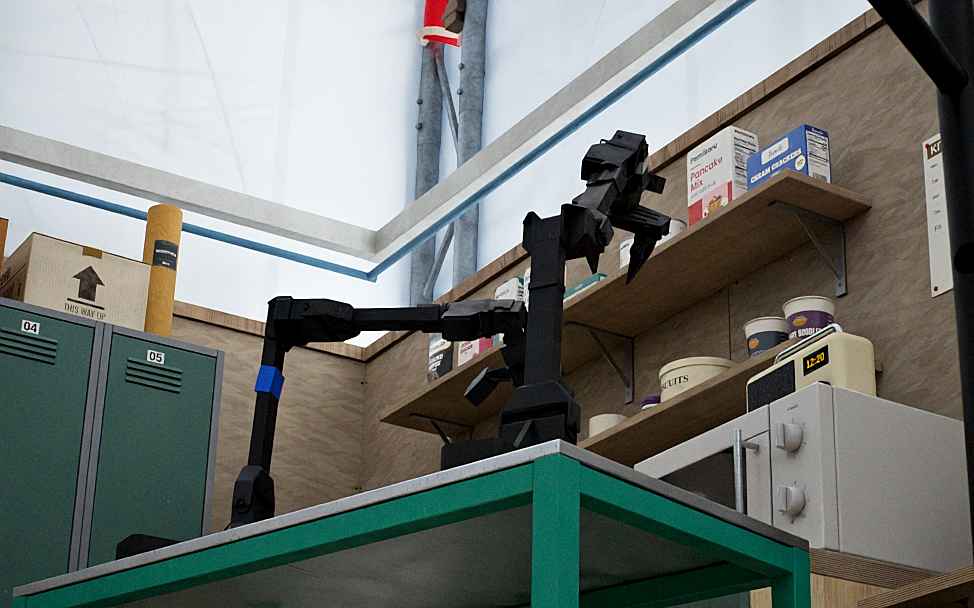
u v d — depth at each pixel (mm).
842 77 3379
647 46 4087
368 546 2203
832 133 3368
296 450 4691
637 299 3612
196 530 3966
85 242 4985
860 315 3183
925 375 3004
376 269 5039
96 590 2359
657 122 4666
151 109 5241
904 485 2647
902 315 3087
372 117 5683
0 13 5056
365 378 4880
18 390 3834
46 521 3776
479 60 5559
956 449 2736
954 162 1065
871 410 2658
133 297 4156
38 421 3838
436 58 5796
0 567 3686
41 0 5145
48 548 3759
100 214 5039
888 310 3122
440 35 5775
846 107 3349
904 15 1008
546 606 1817
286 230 4964
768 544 2137
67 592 2404
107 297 4118
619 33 4937
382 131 5686
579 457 1895
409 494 2009
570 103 4333
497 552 2217
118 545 2463
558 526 1841
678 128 4574
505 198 5286
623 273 3505
